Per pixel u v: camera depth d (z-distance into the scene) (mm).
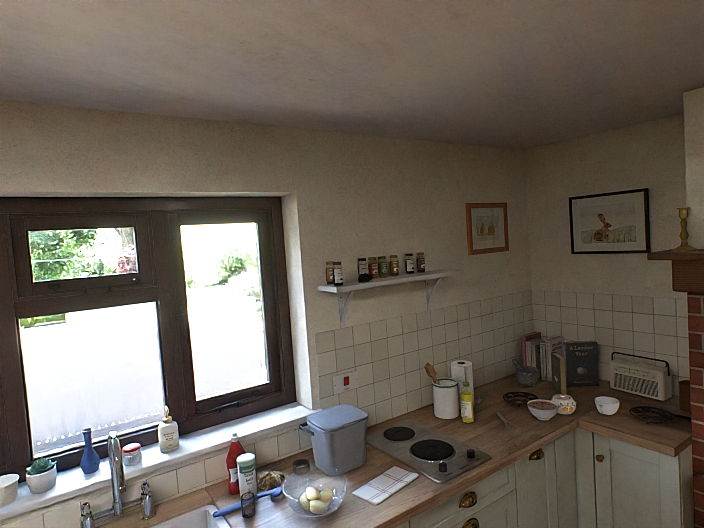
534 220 2880
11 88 1290
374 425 2190
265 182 1874
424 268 2317
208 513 1593
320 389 2020
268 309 2066
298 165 1962
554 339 2649
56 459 1586
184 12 945
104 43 1058
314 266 2009
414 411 2329
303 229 1977
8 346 1508
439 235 2458
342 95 1557
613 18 1112
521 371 2565
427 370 2210
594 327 2615
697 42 1303
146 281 1770
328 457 1733
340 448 1740
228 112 1661
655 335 2354
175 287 1833
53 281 1601
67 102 1437
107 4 895
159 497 1633
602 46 1284
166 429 1676
